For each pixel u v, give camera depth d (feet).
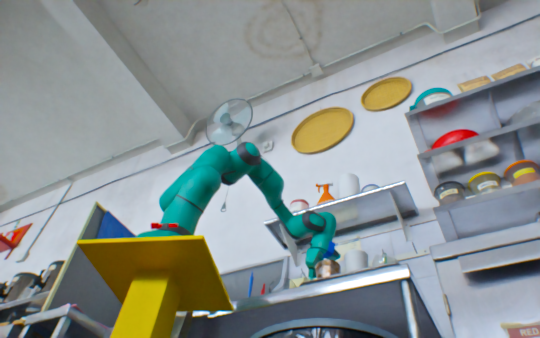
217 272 3.492
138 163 12.919
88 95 11.998
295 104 10.673
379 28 9.943
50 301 4.812
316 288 3.711
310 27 10.075
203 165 4.705
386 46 10.228
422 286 5.406
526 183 4.650
